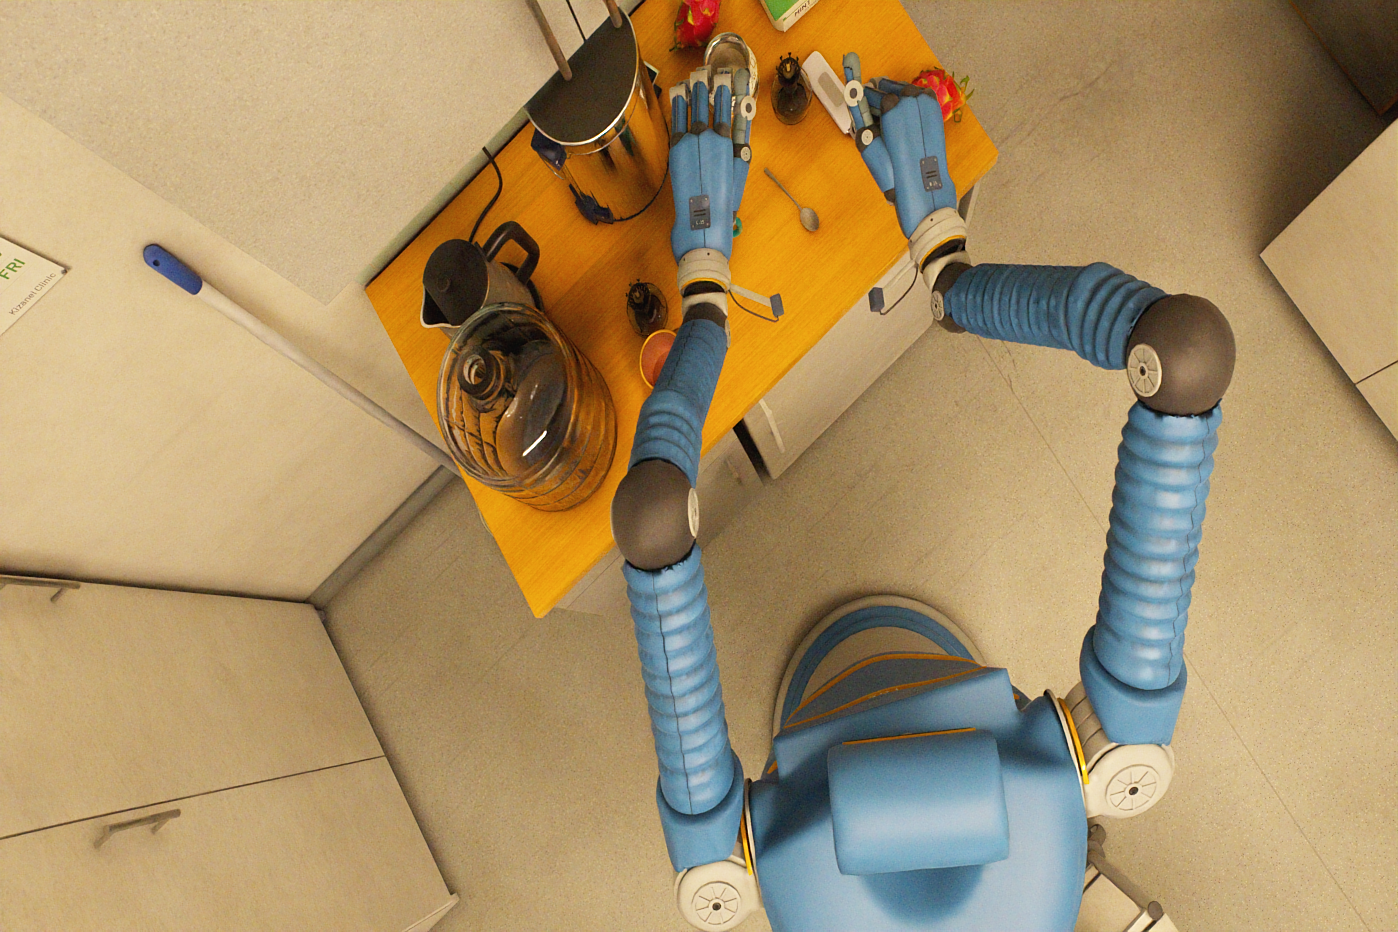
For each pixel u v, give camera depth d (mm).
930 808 1095
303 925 2018
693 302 1549
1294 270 2330
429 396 1877
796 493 2661
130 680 1938
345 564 2750
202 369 1794
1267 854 2391
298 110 1054
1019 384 2598
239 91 988
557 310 1855
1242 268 2542
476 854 2695
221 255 1630
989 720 1353
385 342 2127
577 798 2667
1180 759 2442
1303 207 2535
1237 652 2447
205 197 1052
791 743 1392
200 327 1715
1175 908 2409
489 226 1895
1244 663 2442
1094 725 1301
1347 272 2170
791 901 1281
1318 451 2468
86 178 1367
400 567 2820
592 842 2648
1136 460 1136
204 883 1832
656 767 2642
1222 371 1065
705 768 1280
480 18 1140
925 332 2652
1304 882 2373
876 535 2614
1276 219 2542
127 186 1418
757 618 2641
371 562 2835
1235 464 2494
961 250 1505
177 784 1903
